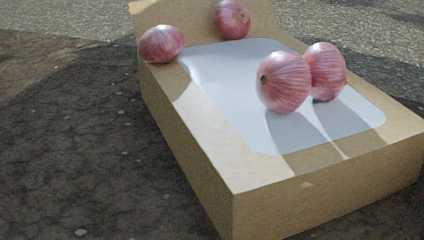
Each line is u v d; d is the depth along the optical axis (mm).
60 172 470
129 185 453
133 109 606
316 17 1032
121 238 381
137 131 552
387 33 938
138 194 439
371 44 861
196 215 411
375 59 782
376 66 751
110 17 1054
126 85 679
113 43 867
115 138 537
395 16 1089
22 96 653
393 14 1107
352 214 406
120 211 415
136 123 571
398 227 383
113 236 383
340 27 962
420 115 585
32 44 896
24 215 400
